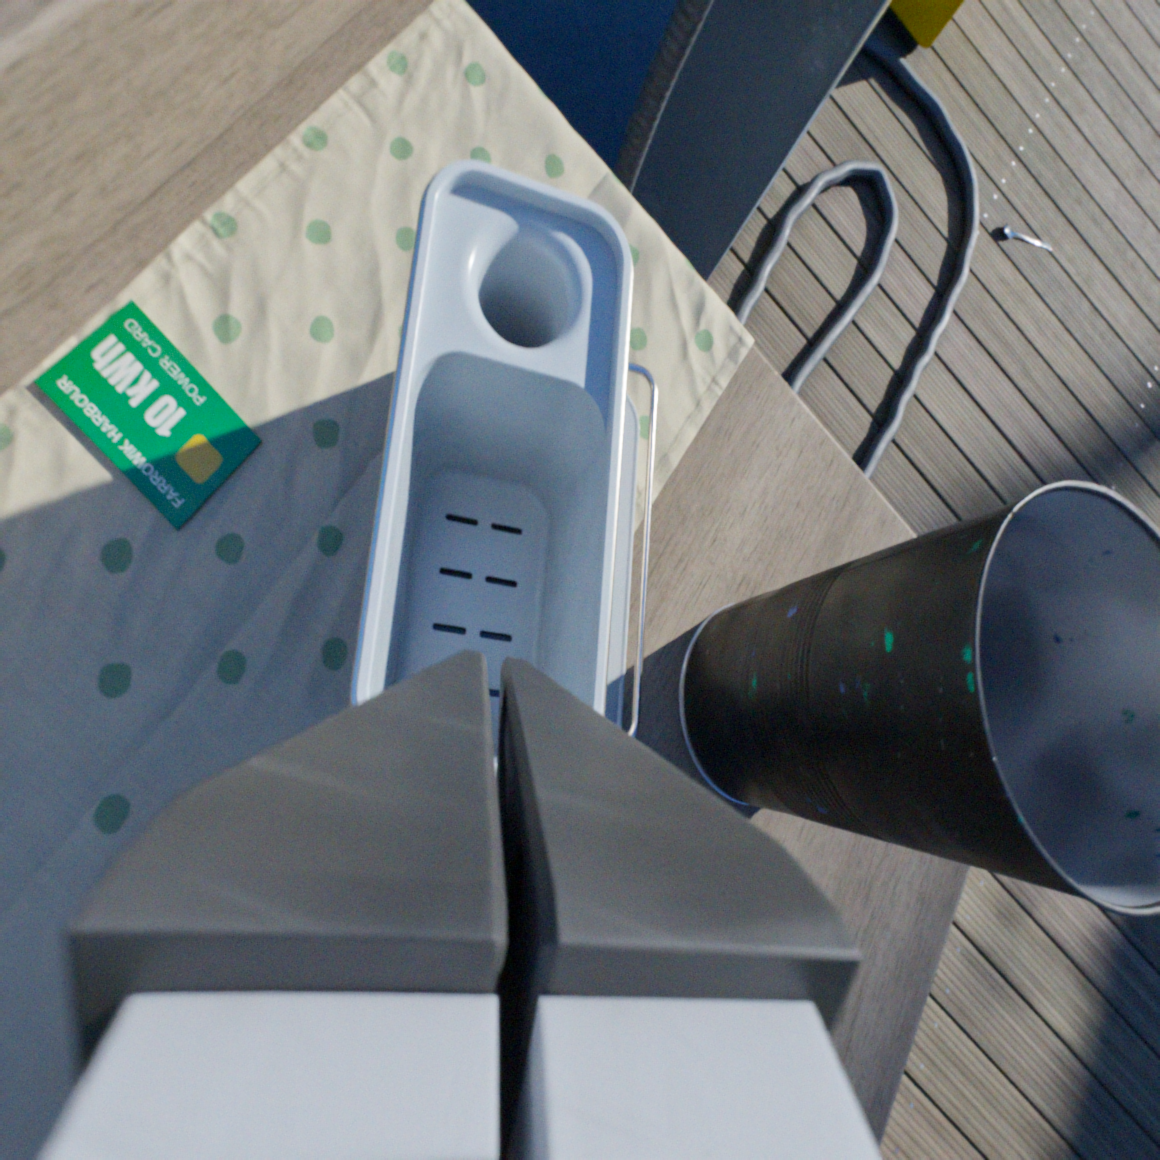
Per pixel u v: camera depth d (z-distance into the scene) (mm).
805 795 250
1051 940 1453
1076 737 220
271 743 282
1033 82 1936
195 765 272
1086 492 181
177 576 282
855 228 1618
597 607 209
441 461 297
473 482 314
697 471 373
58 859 253
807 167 1602
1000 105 1872
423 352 210
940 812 180
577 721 76
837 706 211
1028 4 1987
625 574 338
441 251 217
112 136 271
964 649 162
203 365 299
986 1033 1350
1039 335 1764
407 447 214
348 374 319
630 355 371
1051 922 1449
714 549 368
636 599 348
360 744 58
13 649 260
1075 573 211
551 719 75
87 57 246
